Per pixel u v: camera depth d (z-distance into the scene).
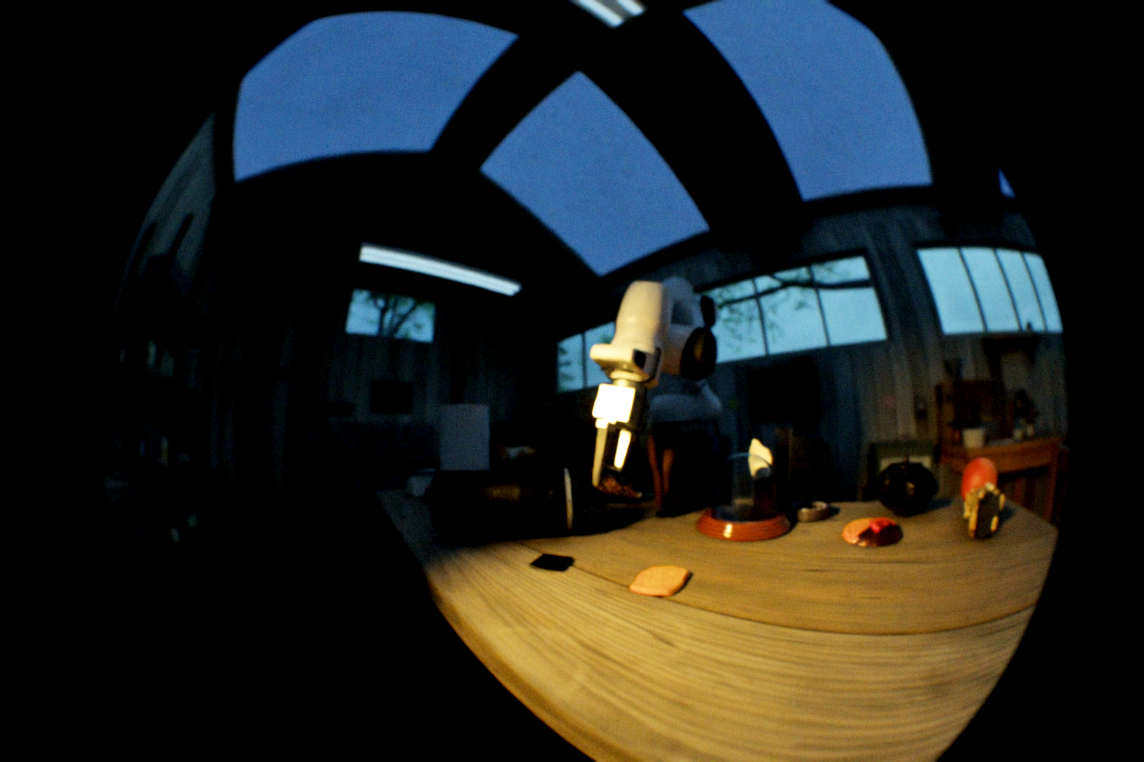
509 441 3.382
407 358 2.575
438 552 0.334
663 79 0.877
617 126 1.300
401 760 0.360
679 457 0.517
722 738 0.074
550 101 1.172
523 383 3.565
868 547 0.223
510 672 0.145
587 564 0.316
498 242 2.501
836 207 1.200
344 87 0.440
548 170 1.734
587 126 1.337
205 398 0.679
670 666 0.139
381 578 1.631
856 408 1.332
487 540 0.396
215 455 1.105
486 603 0.223
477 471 0.421
